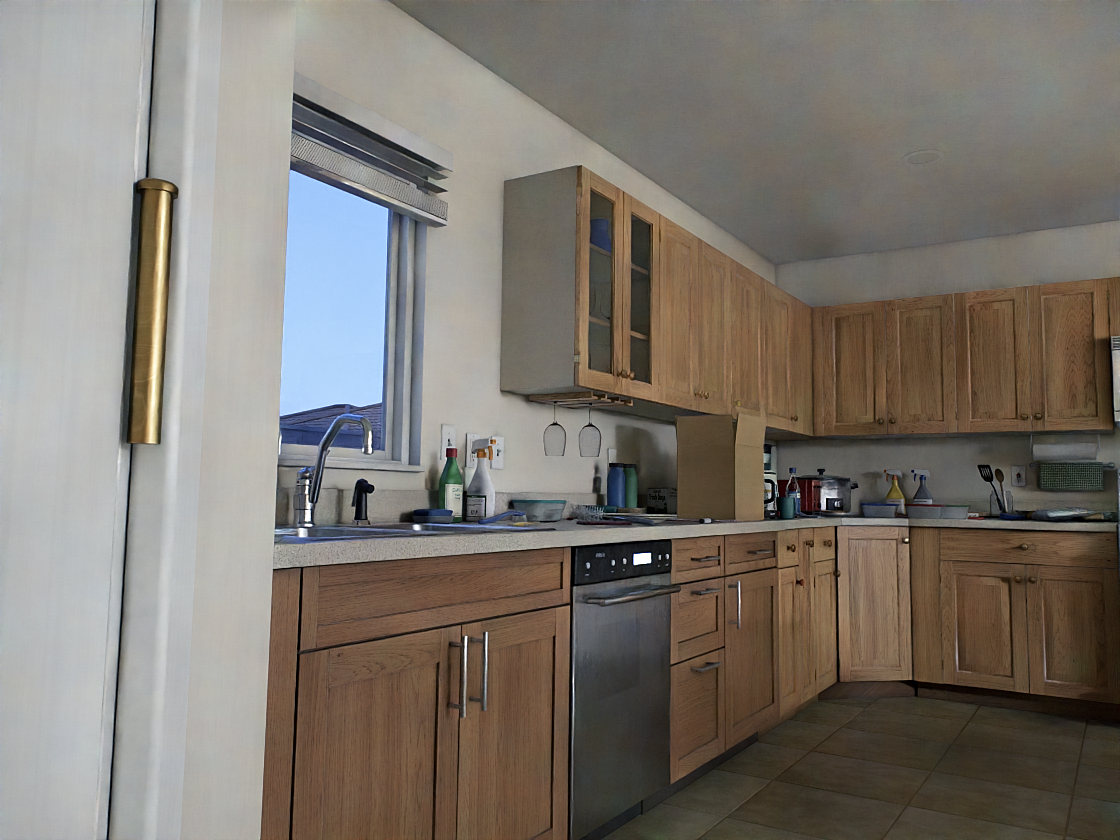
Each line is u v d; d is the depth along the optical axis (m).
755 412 4.415
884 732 3.917
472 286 3.049
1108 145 3.780
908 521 4.601
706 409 3.897
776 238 5.178
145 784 0.317
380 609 1.768
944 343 4.873
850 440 5.414
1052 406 4.577
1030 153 3.874
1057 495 4.813
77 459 0.265
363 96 2.638
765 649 3.610
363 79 2.641
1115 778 3.327
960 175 4.143
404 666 1.809
